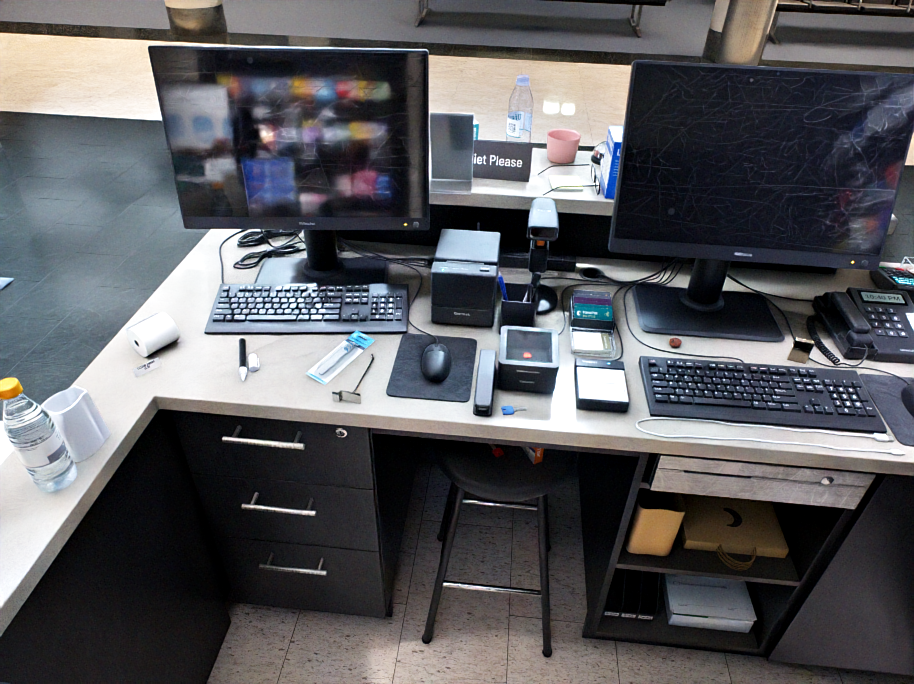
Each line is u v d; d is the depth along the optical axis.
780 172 1.256
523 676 1.726
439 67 6.731
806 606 1.504
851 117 1.217
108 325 2.944
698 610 1.692
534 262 1.498
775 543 1.526
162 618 1.380
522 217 1.684
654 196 1.289
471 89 6.117
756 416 1.231
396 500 1.753
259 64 1.251
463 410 1.241
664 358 1.345
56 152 4.590
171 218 3.815
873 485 1.262
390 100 1.295
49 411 1.053
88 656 1.127
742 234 1.297
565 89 6.200
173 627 1.433
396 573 1.964
